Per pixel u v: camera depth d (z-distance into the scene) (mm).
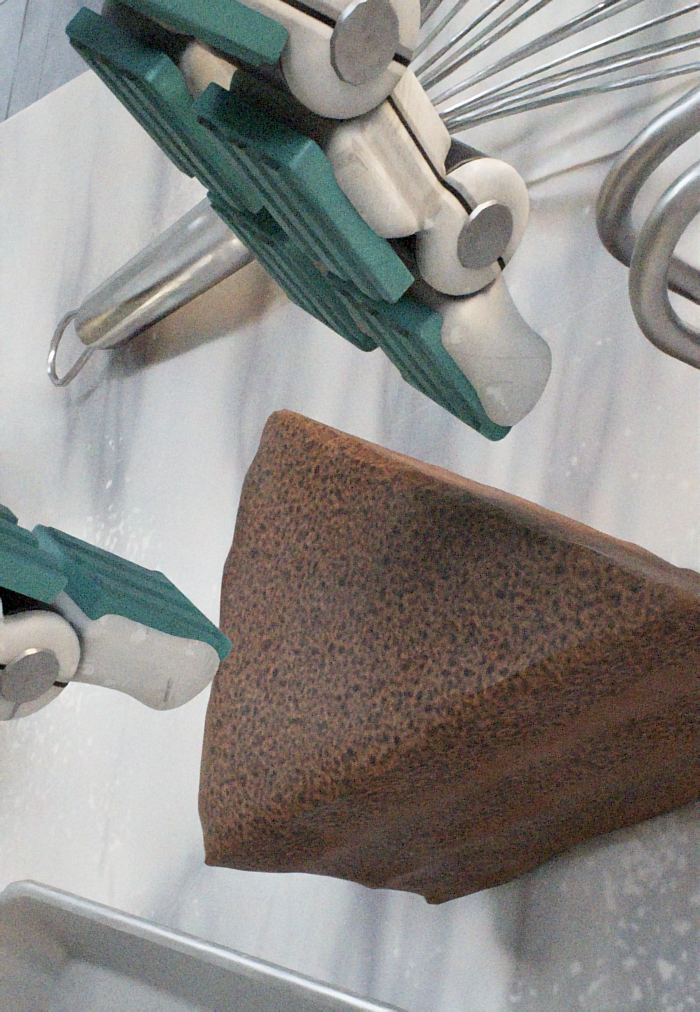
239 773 230
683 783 227
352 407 343
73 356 460
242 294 392
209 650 181
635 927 247
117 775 385
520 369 166
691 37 243
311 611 226
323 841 232
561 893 263
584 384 287
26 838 414
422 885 261
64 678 167
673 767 220
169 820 362
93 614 166
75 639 165
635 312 146
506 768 213
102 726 397
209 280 378
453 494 209
